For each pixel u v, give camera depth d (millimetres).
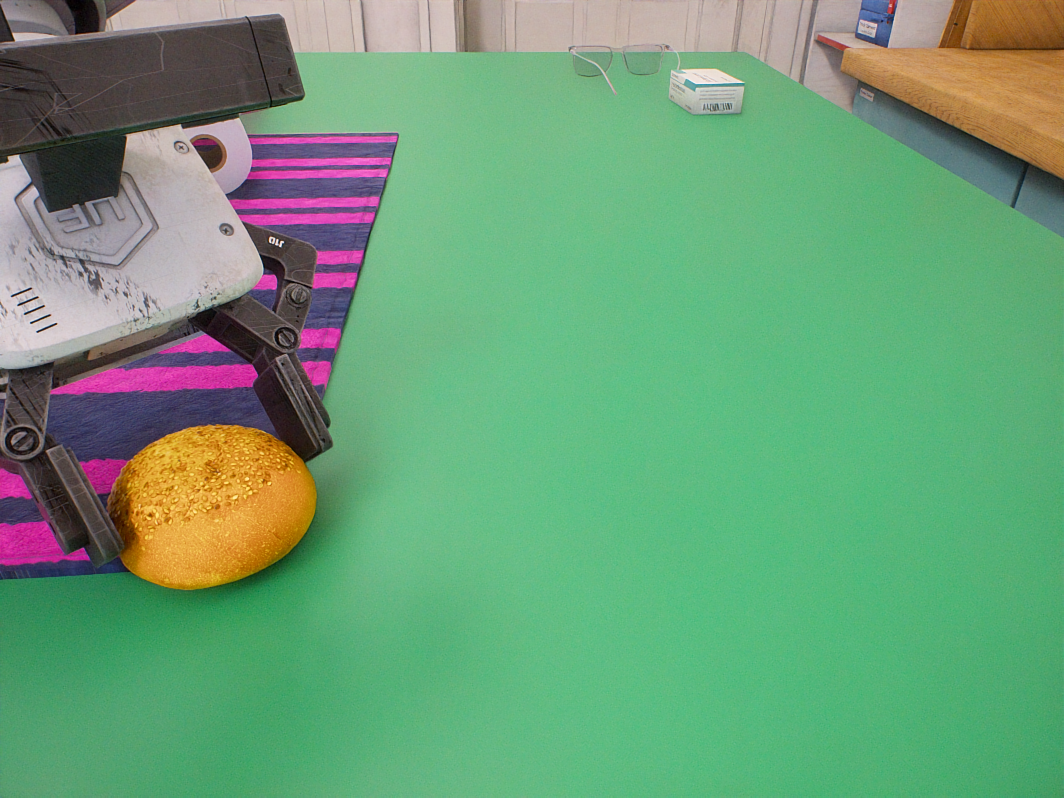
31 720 236
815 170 737
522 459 349
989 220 620
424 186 691
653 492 330
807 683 248
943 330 457
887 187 693
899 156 780
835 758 227
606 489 331
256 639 263
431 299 492
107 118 217
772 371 416
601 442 360
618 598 279
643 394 396
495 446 357
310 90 1053
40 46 204
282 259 323
